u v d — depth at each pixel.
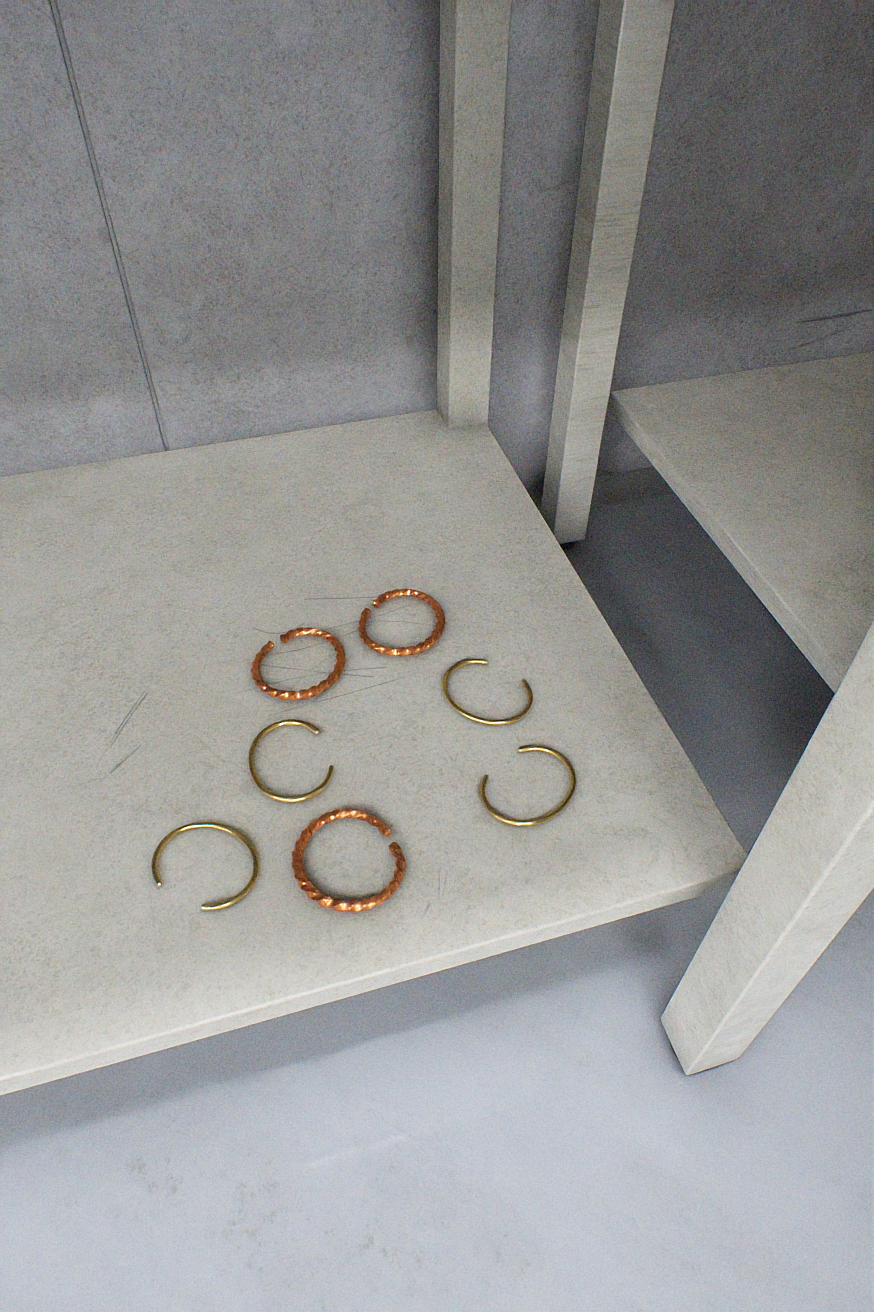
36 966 0.458
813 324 0.940
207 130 0.648
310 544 0.697
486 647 0.620
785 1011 0.611
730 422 0.824
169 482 0.754
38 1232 0.518
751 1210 0.528
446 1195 0.533
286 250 0.727
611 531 0.978
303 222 0.714
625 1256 0.512
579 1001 0.616
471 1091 0.575
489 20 0.584
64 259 0.683
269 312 0.760
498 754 0.555
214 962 0.460
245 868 0.499
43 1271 0.505
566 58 0.682
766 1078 0.581
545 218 0.771
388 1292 0.499
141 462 0.774
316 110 0.659
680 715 0.796
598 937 0.649
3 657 0.611
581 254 0.727
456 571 0.675
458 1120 0.562
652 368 0.921
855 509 0.732
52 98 0.606
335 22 0.622
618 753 0.556
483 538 0.703
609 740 0.563
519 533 0.708
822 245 0.872
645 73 0.622
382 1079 0.580
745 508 0.732
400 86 0.663
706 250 0.839
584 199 0.701
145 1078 0.579
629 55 0.610
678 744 0.561
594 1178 0.540
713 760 0.761
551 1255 0.512
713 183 0.792
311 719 0.574
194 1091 0.574
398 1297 0.498
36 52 0.585
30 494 0.741
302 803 0.529
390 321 0.799
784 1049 0.594
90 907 0.481
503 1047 0.594
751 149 0.779
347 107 0.663
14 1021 0.438
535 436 0.941
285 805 0.528
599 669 0.606
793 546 0.698
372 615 0.642
